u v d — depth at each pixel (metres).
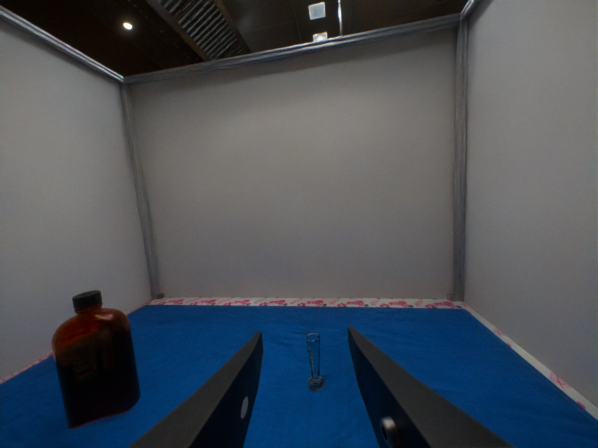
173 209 0.784
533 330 0.418
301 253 0.728
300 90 0.668
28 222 0.508
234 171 0.731
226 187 0.743
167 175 0.772
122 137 0.740
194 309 0.711
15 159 0.493
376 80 0.631
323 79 0.654
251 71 0.684
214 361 0.463
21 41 0.515
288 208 0.717
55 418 0.359
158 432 0.051
